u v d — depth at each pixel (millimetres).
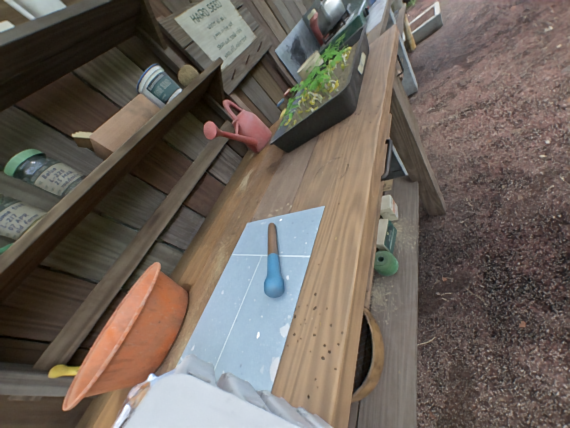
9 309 481
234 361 238
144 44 774
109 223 631
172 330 381
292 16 1535
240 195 642
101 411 451
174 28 801
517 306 620
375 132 304
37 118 564
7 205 407
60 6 499
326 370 162
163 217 702
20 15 532
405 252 688
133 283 651
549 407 492
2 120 513
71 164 590
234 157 990
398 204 817
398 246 717
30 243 380
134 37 753
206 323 334
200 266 527
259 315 253
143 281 503
